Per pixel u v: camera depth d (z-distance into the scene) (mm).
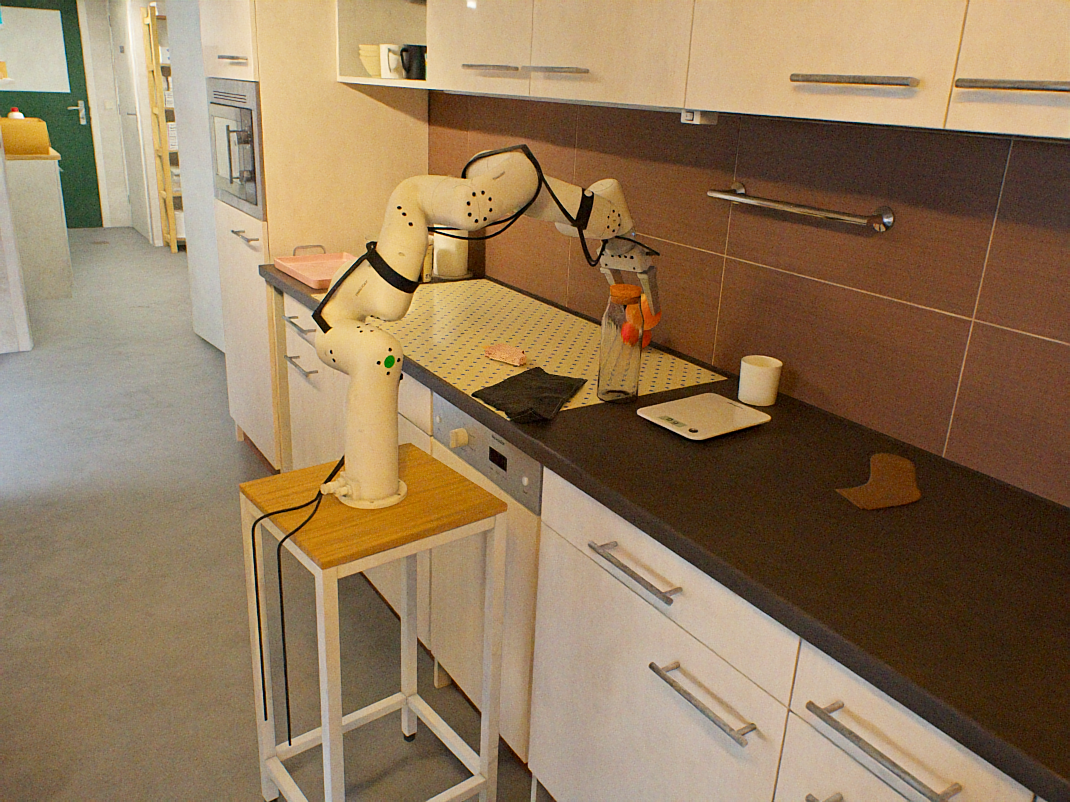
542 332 2285
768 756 1236
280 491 1613
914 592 1174
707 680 1323
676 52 1533
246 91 2820
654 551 1385
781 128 1804
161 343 4919
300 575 2739
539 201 1652
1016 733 921
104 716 2114
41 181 5466
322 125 2889
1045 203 1392
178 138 4752
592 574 1543
